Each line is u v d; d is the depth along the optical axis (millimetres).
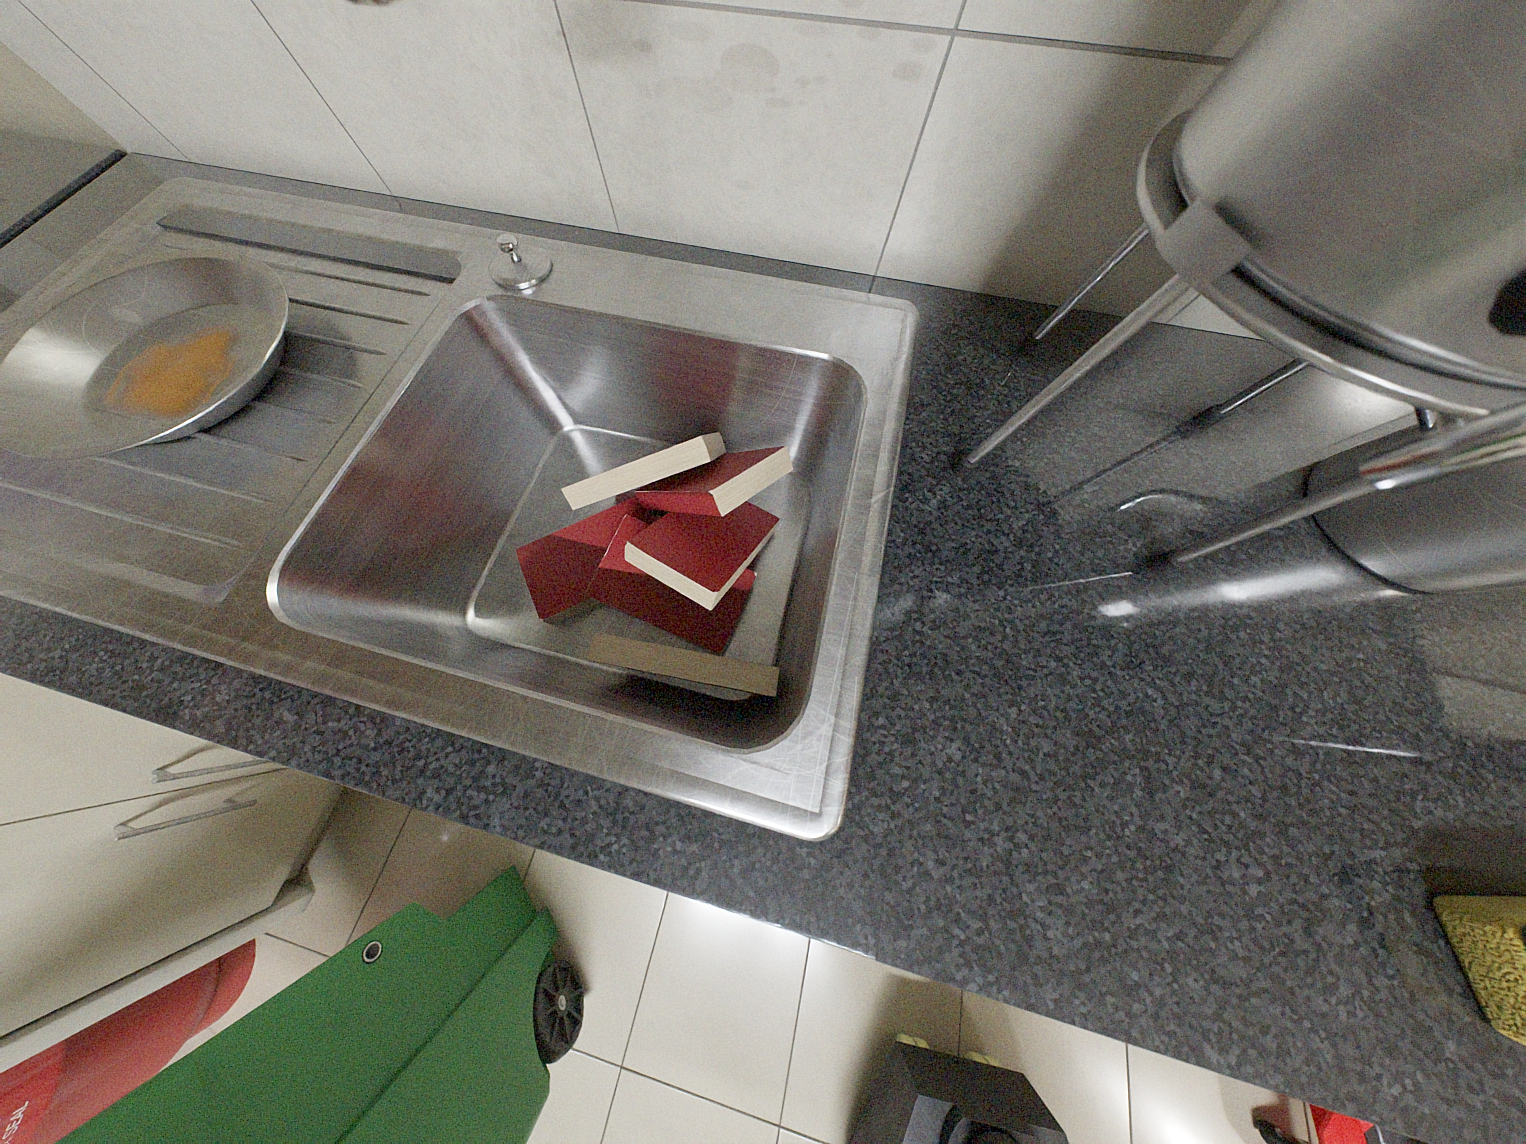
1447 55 93
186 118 381
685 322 335
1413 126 99
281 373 328
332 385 323
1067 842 208
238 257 332
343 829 951
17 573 262
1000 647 243
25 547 269
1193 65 213
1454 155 97
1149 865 204
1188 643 243
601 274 357
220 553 273
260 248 382
